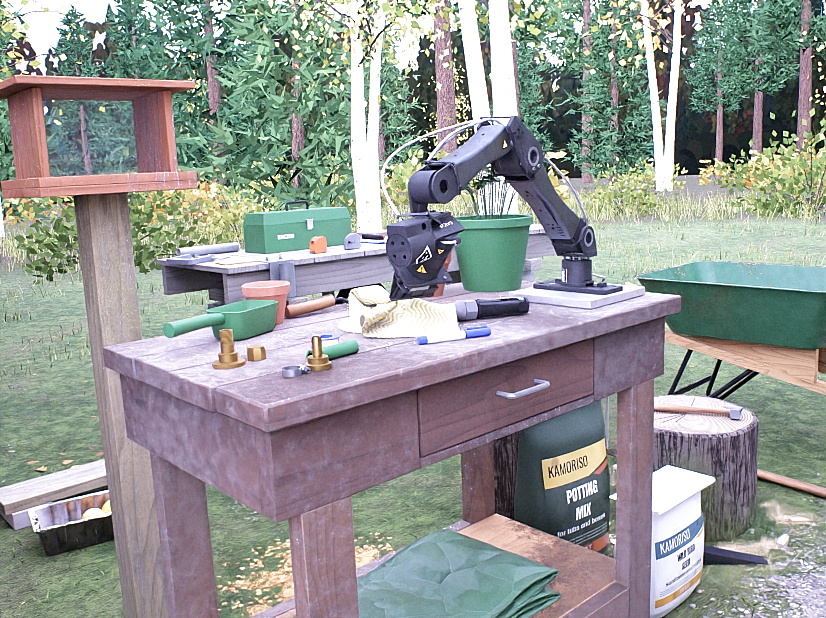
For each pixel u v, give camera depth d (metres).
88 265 1.725
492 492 2.106
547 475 2.096
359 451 1.145
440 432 1.253
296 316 1.622
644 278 3.276
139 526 1.824
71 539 2.453
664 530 1.912
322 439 1.096
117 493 1.809
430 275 1.368
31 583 2.262
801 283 3.425
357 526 2.569
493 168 1.504
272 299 1.514
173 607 1.505
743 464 2.344
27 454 3.380
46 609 2.117
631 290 1.659
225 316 1.384
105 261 1.711
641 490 1.702
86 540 2.479
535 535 1.980
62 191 1.544
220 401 1.083
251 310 1.401
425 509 2.678
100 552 2.446
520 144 1.434
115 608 2.115
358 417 1.137
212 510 2.737
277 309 1.528
